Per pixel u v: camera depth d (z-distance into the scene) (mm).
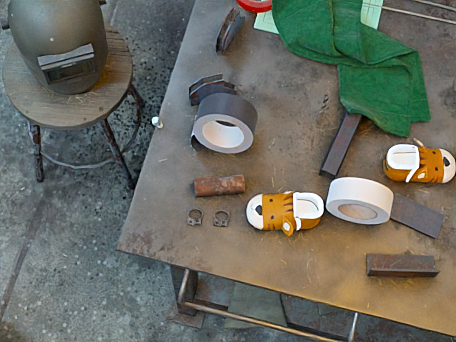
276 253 1416
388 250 1422
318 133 1503
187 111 1515
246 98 1527
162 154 1481
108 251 2238
